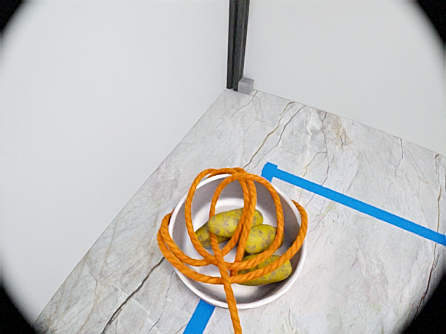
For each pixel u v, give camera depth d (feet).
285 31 1.762
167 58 1.294
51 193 0.906
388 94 1.697
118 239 1.313
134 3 0.925
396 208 1.447
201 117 2.028
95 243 1.292
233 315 0.825
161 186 1.557
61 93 0.794
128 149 1.286
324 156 1.745
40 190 0.850
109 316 1.047
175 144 1.779
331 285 1.154
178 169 1.652
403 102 1.673
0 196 0.691
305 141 1.847
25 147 0.734
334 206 1.466
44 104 0.747
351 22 1.480
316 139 1.863
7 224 0.744
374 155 1.757
